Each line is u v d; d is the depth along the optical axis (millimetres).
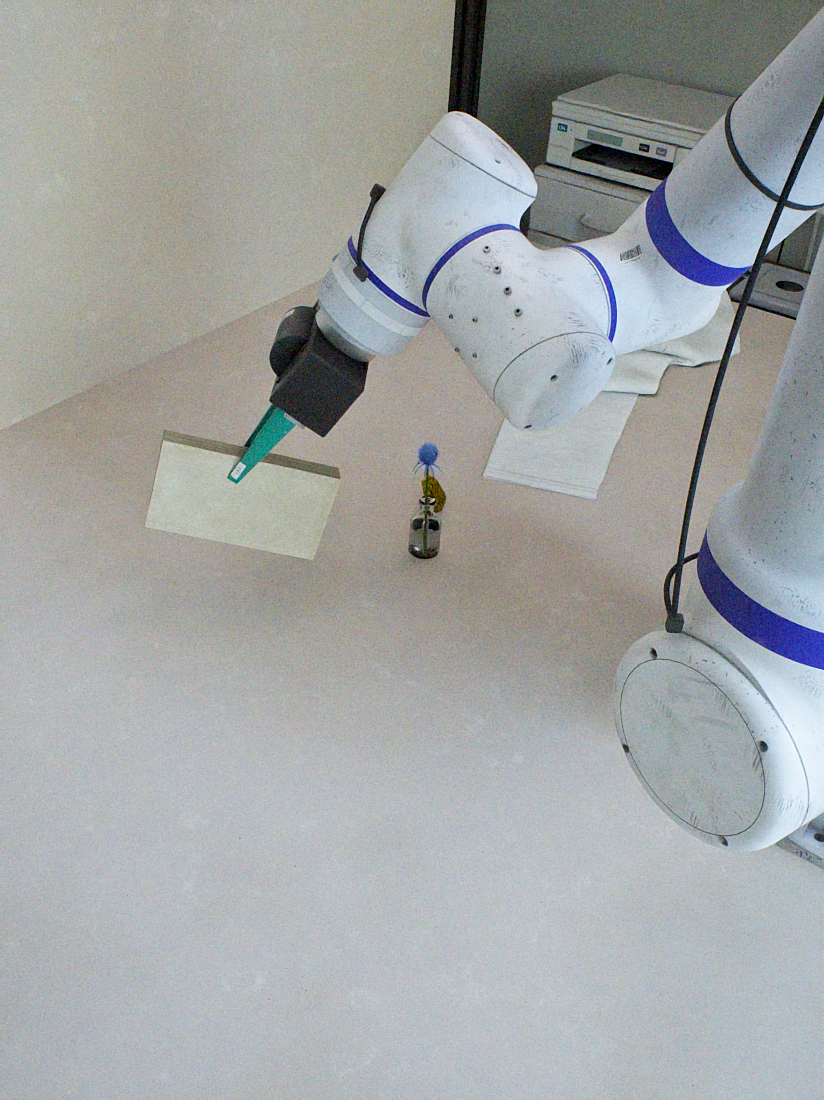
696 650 679
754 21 2396
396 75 1757
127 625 1086
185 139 1435
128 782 926
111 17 1267
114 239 1401
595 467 1365
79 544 1188
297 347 946
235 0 1413
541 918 840
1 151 1216
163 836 883
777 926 846
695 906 857
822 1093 741
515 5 2706
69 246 1346
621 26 2574
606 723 1013
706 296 866
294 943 811
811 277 574
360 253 891
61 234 1329
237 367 1537
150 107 1366
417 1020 768
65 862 858
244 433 1394
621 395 1522
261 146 1561
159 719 986
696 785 716
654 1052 758
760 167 742
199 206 1505
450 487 1319
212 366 1535
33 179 1265
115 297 1442
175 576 1153
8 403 1362
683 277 843
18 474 1291
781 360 1650
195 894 841
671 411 1503
